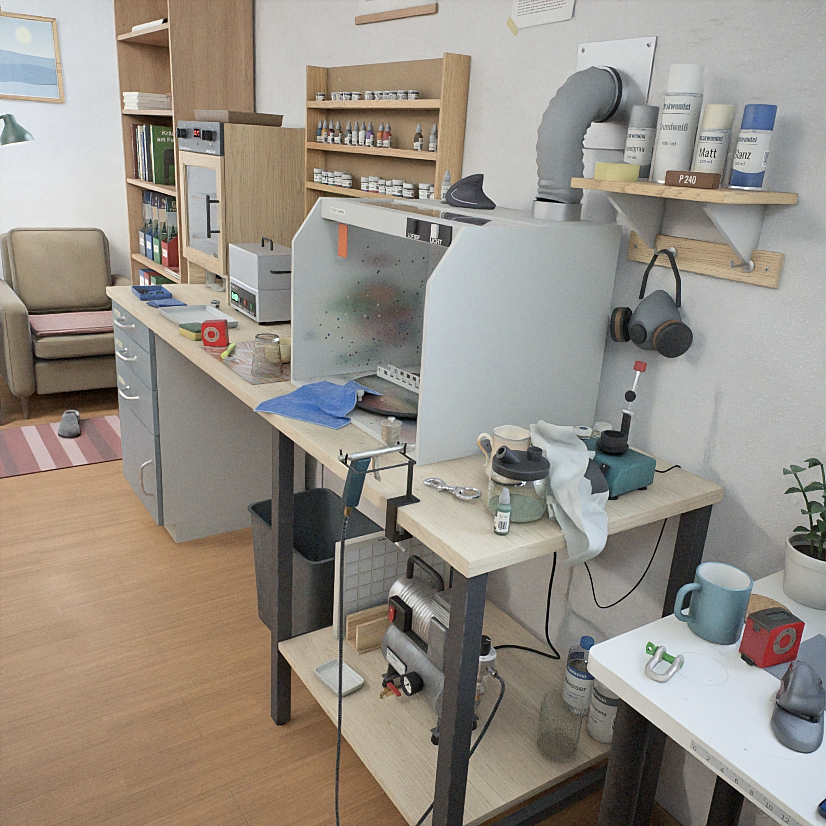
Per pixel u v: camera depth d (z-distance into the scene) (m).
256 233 2.736
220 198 2.637
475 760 1.598
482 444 1.566
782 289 1.378
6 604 2.454
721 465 1.530
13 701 2.053
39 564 2.682
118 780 1.827
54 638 2.307
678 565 1.543
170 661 2.237
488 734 1.670
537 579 2.048
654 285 1.607
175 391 2.688
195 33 2.932
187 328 2.285
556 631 2.011
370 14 2.339
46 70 4.176
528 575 2.077
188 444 2.774
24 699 2.062
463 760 1.319
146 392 2.705
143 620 2.413
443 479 1.441
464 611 1.210
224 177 2.624
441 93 1.990
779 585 1.342
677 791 1.740
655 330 1.516
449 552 1.205
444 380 1.464
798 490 1.264
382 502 1.363
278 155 2.694
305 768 1.891
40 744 1.918
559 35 1.738
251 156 2.644
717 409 1.520
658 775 1.714
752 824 1.585
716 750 0.959
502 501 1.230
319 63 2.662
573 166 1.589
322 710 2.083
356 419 1.686
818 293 1.326
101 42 4.280
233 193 2.649
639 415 1.685
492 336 1.496
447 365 1.457
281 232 2.785
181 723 2.009
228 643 2.329
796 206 1.339
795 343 1.371
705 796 1.676
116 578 2.626
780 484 1.431
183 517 2.852
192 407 2.740
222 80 3.034
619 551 1.788
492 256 1.436
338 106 2.434
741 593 1.136
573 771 1.599
